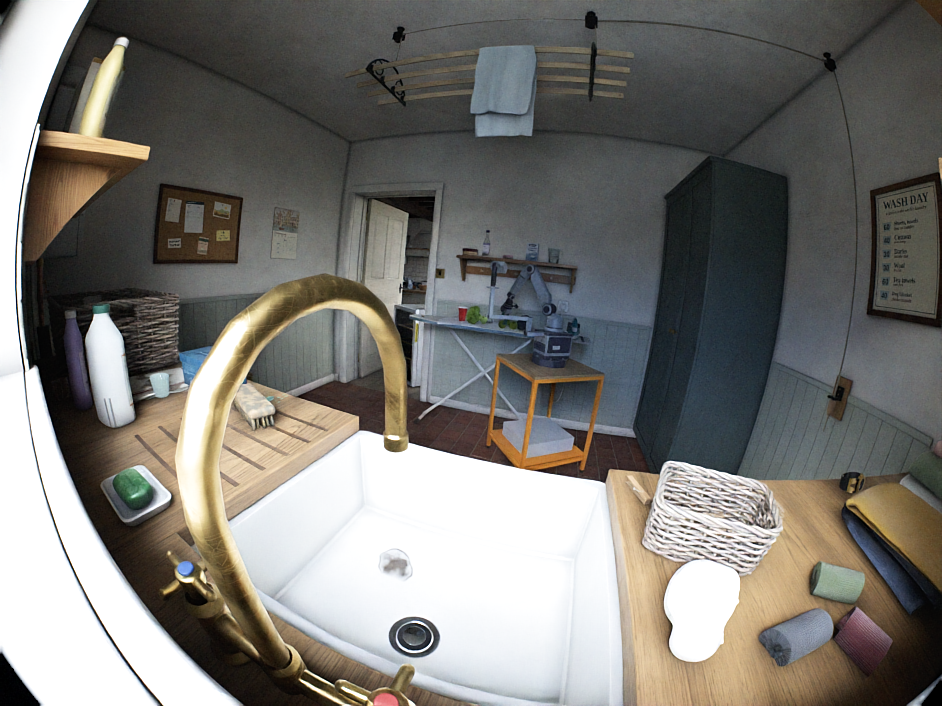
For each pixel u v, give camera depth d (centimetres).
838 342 92.0
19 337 15.1
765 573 27.3
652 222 241.7
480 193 274.6
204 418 10.2
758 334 148.4
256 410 57.1
